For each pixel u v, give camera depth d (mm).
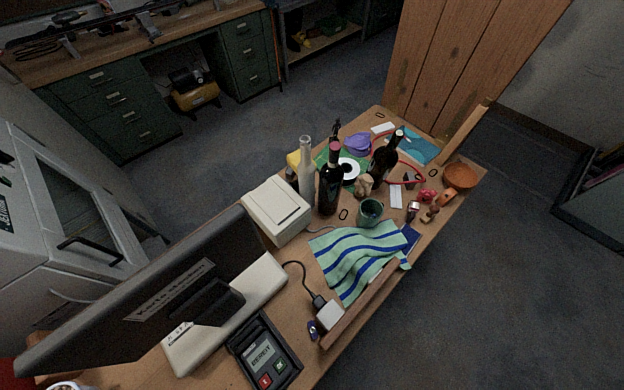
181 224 1826
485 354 1381
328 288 695
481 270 1645
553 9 546
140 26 1761
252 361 562
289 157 766
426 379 1317
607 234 1675
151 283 324
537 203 1944
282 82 2859
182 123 2453
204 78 2293
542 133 2366
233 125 2440
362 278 639
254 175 2088
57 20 1521
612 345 1408
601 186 1544
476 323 1468
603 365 1355
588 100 1998
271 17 2114
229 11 1913
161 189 2003
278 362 556
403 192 881
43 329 655
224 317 564
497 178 2082
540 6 558
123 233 1014
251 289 643
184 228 1808
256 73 2444
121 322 332
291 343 620
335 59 3151
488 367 1348
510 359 1369
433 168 944
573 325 1464
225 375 583
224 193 1984
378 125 1068
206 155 2214
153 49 1726
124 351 387
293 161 755
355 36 3506
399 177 919
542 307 1519
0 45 1556
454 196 814
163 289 353
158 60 2275
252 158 2196
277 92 2750
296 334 631
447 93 865
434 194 802
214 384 574
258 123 2458
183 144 2290
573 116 2125
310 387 571
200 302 446
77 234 1113
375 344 1406
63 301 643
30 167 735
